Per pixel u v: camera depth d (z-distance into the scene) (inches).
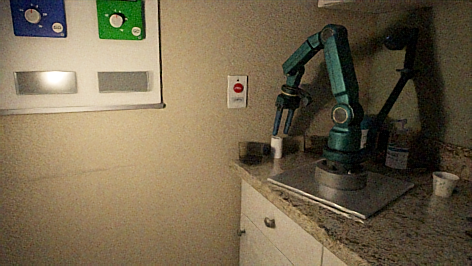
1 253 37.47
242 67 44.20
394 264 23.57
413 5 42.77
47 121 36.23
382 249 25.38
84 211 40.16
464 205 33.37
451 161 41.82
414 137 46.38
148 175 42.40
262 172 41.43
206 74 42.38
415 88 46.59
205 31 41.02
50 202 38.33
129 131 40.11
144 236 44.18
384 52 50.96
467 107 40.35
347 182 35.05
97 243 41.77
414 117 47.08
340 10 48.41
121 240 42.98
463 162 40.47
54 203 38.53
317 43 36.57
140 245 44.25
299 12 45.74
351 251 25.08
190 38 40.47
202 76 42.23
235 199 48.72
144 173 42.12
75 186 39.05
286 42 46.02
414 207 32.66
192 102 42.50
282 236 37.02
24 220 37.64
